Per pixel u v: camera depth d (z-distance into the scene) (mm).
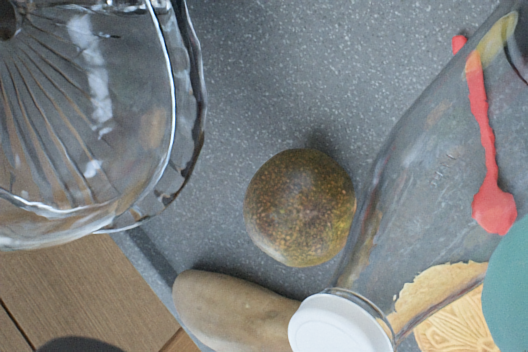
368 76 818
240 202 948
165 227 1010
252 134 901
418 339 930
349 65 821
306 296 970
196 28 871
